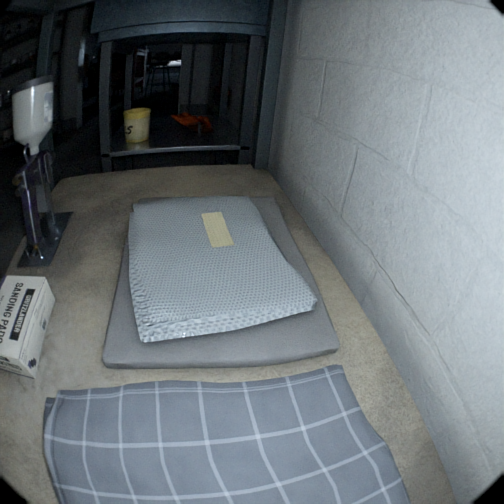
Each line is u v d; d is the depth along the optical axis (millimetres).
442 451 228
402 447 233
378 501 122
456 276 272
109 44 596
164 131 1025
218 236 479
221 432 186
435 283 309
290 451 177
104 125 757
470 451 176
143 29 587
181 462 158
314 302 386
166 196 658
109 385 283
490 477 112
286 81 707
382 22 299
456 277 272
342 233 535
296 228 597
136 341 326
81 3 387
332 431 192
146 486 133
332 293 453
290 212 647
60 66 1681
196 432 183
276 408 212
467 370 234
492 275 215
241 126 882
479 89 185
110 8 500
